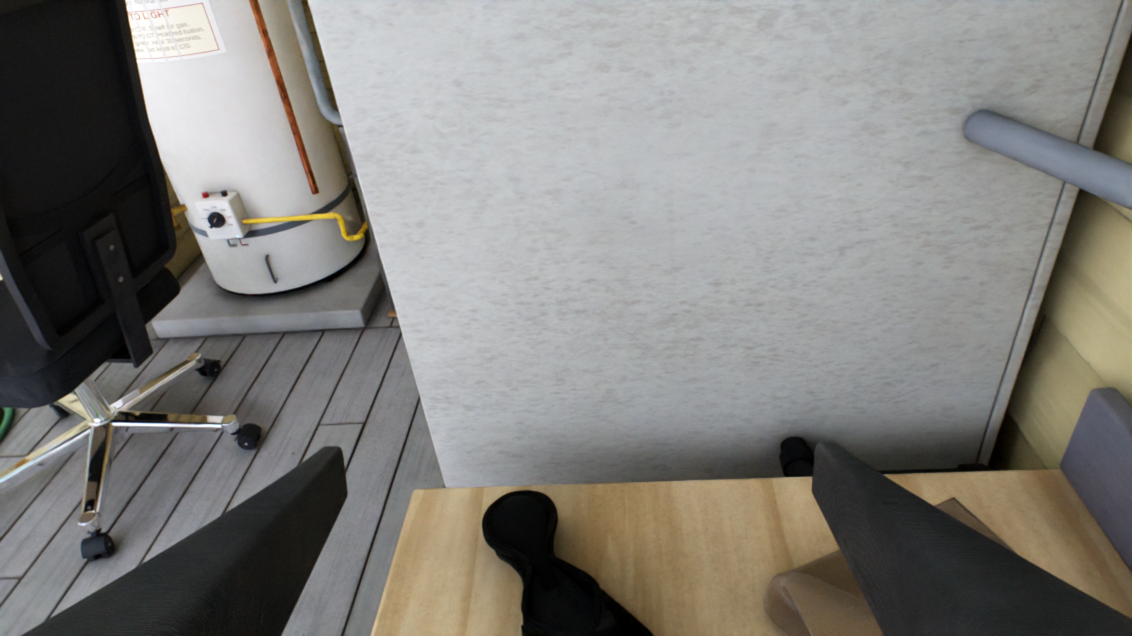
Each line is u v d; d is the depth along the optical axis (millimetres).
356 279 2474
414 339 618
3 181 1275
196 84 2006
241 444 1901
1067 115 484
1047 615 82
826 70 474
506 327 606
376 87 494
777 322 591
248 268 2343
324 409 2028
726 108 492
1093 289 541
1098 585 464
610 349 615
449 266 574
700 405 646
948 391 624
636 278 573
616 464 694
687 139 505
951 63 468
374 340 2285
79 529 1744
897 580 102
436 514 565
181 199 2287
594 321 599
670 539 525
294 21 525
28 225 1340
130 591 89
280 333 2370
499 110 500
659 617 475
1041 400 619
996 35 457
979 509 520
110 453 1788
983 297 568
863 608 427
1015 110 483
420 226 555
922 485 543
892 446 664
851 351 604
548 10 461
